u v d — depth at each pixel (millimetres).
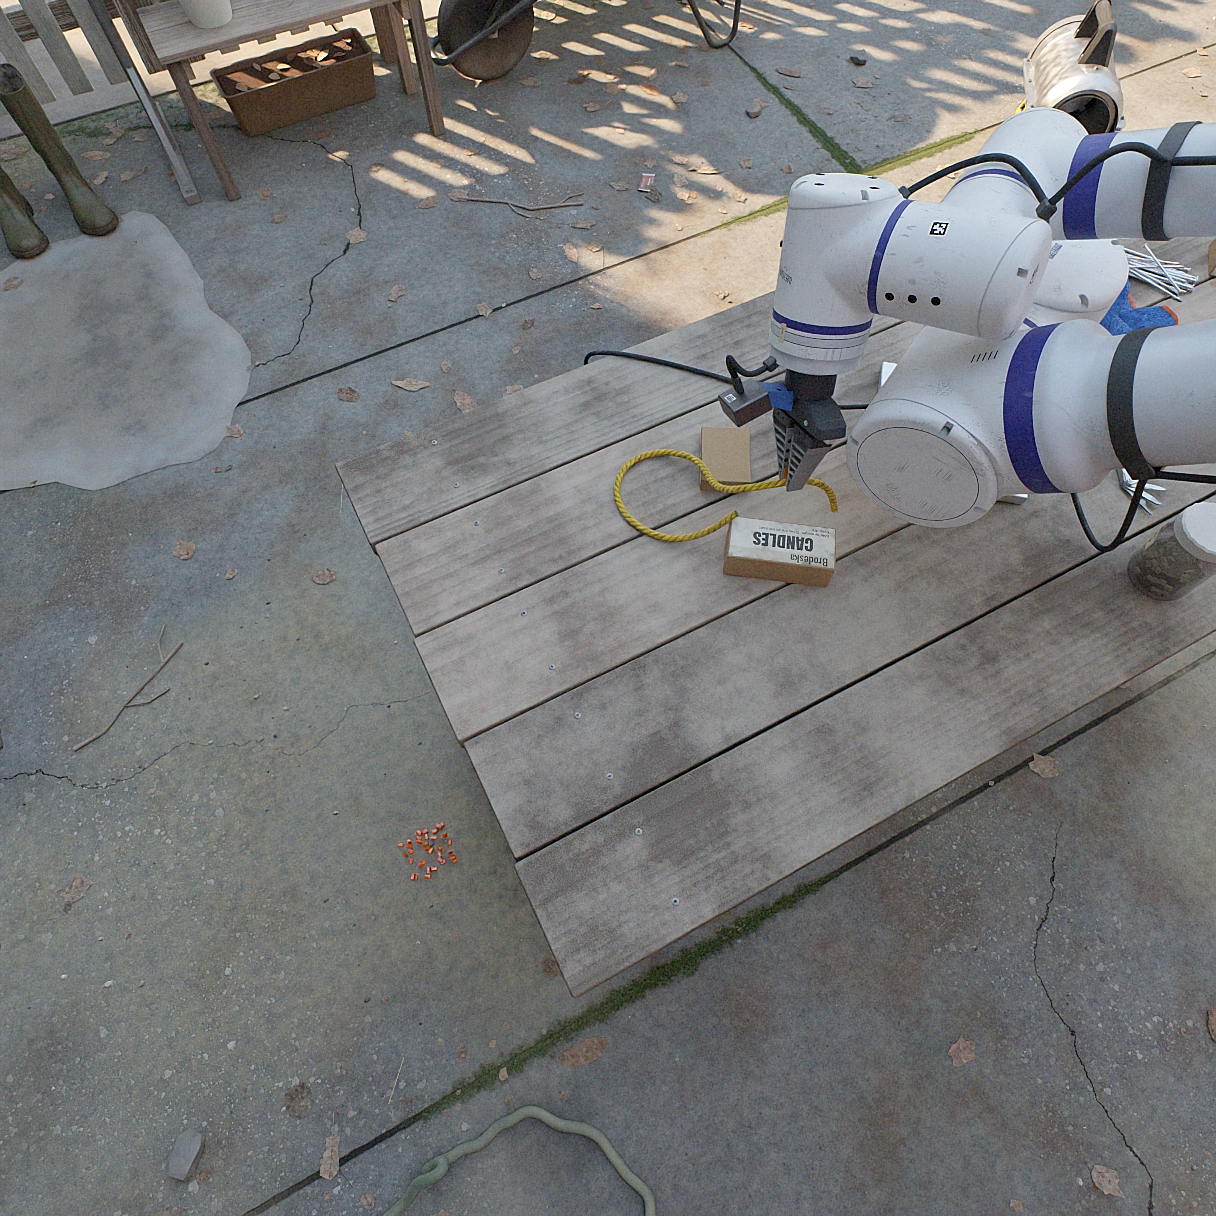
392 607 1888
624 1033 1484
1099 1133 1410
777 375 1168
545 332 2285
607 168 2614
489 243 2455
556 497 1065
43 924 1575
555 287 2367
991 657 957
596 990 1517
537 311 2323
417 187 2575
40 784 1701
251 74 2631
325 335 2284
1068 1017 1492
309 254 2436
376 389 2192
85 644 1849
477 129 2710
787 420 896
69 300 2349
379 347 2262
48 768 1717
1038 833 1644
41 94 2642
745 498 1062
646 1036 1481
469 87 2819
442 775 1705
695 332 1198
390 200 2547
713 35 2957
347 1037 1483
